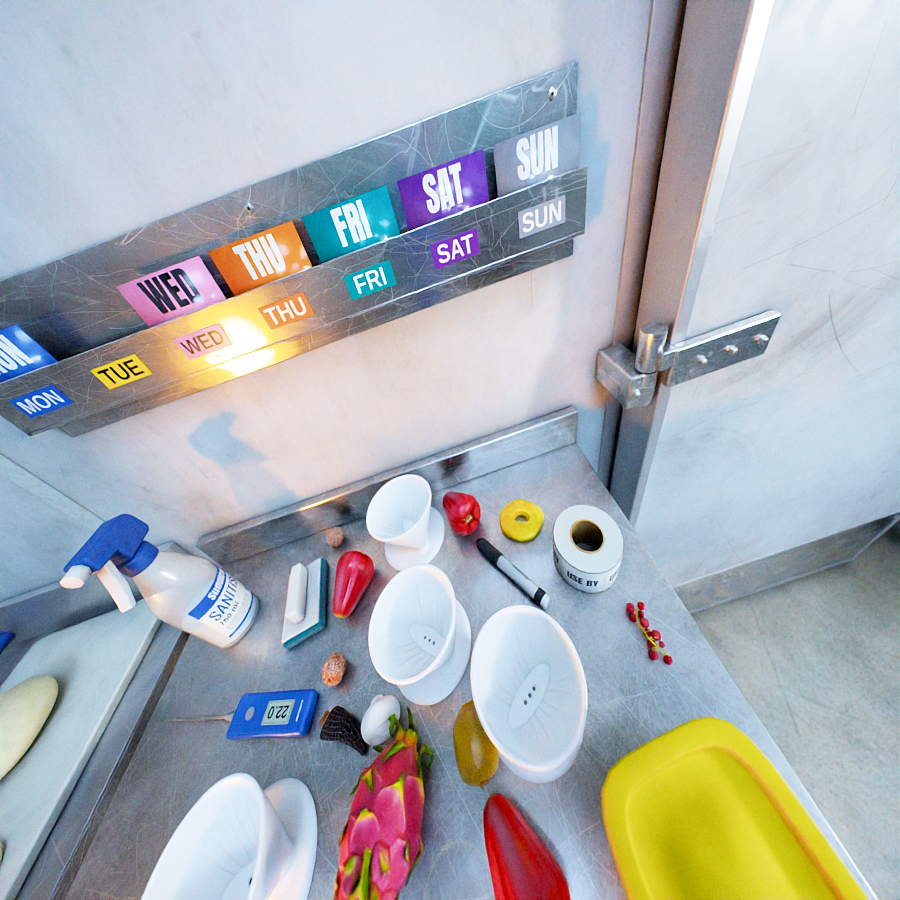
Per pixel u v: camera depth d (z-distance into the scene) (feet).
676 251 1.147
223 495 1.694
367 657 1.316
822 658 3.001
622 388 1.448
